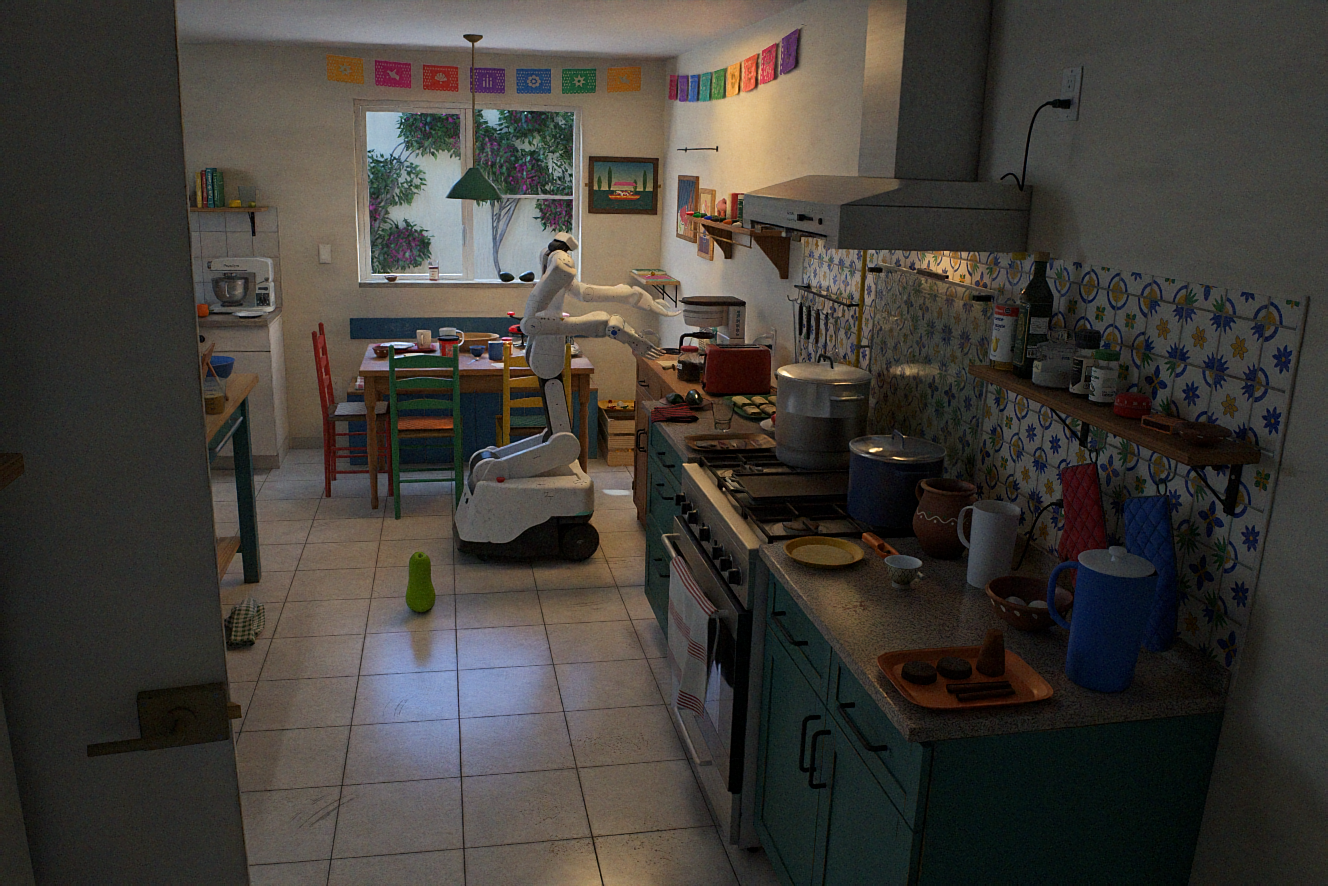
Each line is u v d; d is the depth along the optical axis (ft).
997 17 8.442
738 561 8.736
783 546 8.159
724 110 16.802
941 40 8.488
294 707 11.481
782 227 9.317
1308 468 5.441
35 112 4.063
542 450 15.875
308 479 19.609
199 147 19.794
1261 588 5.790
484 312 21.675
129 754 4.838
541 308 14.675
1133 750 6.008
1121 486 7.021
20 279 4.194
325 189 20.445
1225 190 5.987
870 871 6.523
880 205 7.819
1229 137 5.937
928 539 8.072
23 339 4.253
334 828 9.413
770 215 9.425
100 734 4.768
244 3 14.120
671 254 21.006
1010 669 6.320
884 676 6.226
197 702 4.804
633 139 21.349
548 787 10.174
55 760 4.724
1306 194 5.395
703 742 10.000
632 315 22.295
